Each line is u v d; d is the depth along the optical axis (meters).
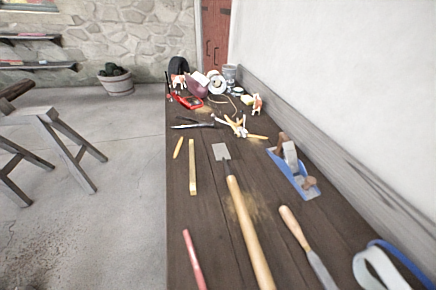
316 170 0.562
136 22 2.518
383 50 0.358
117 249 1.060
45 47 2.436
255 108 0.797
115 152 1.727
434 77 0.293
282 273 0.336
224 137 0.675
